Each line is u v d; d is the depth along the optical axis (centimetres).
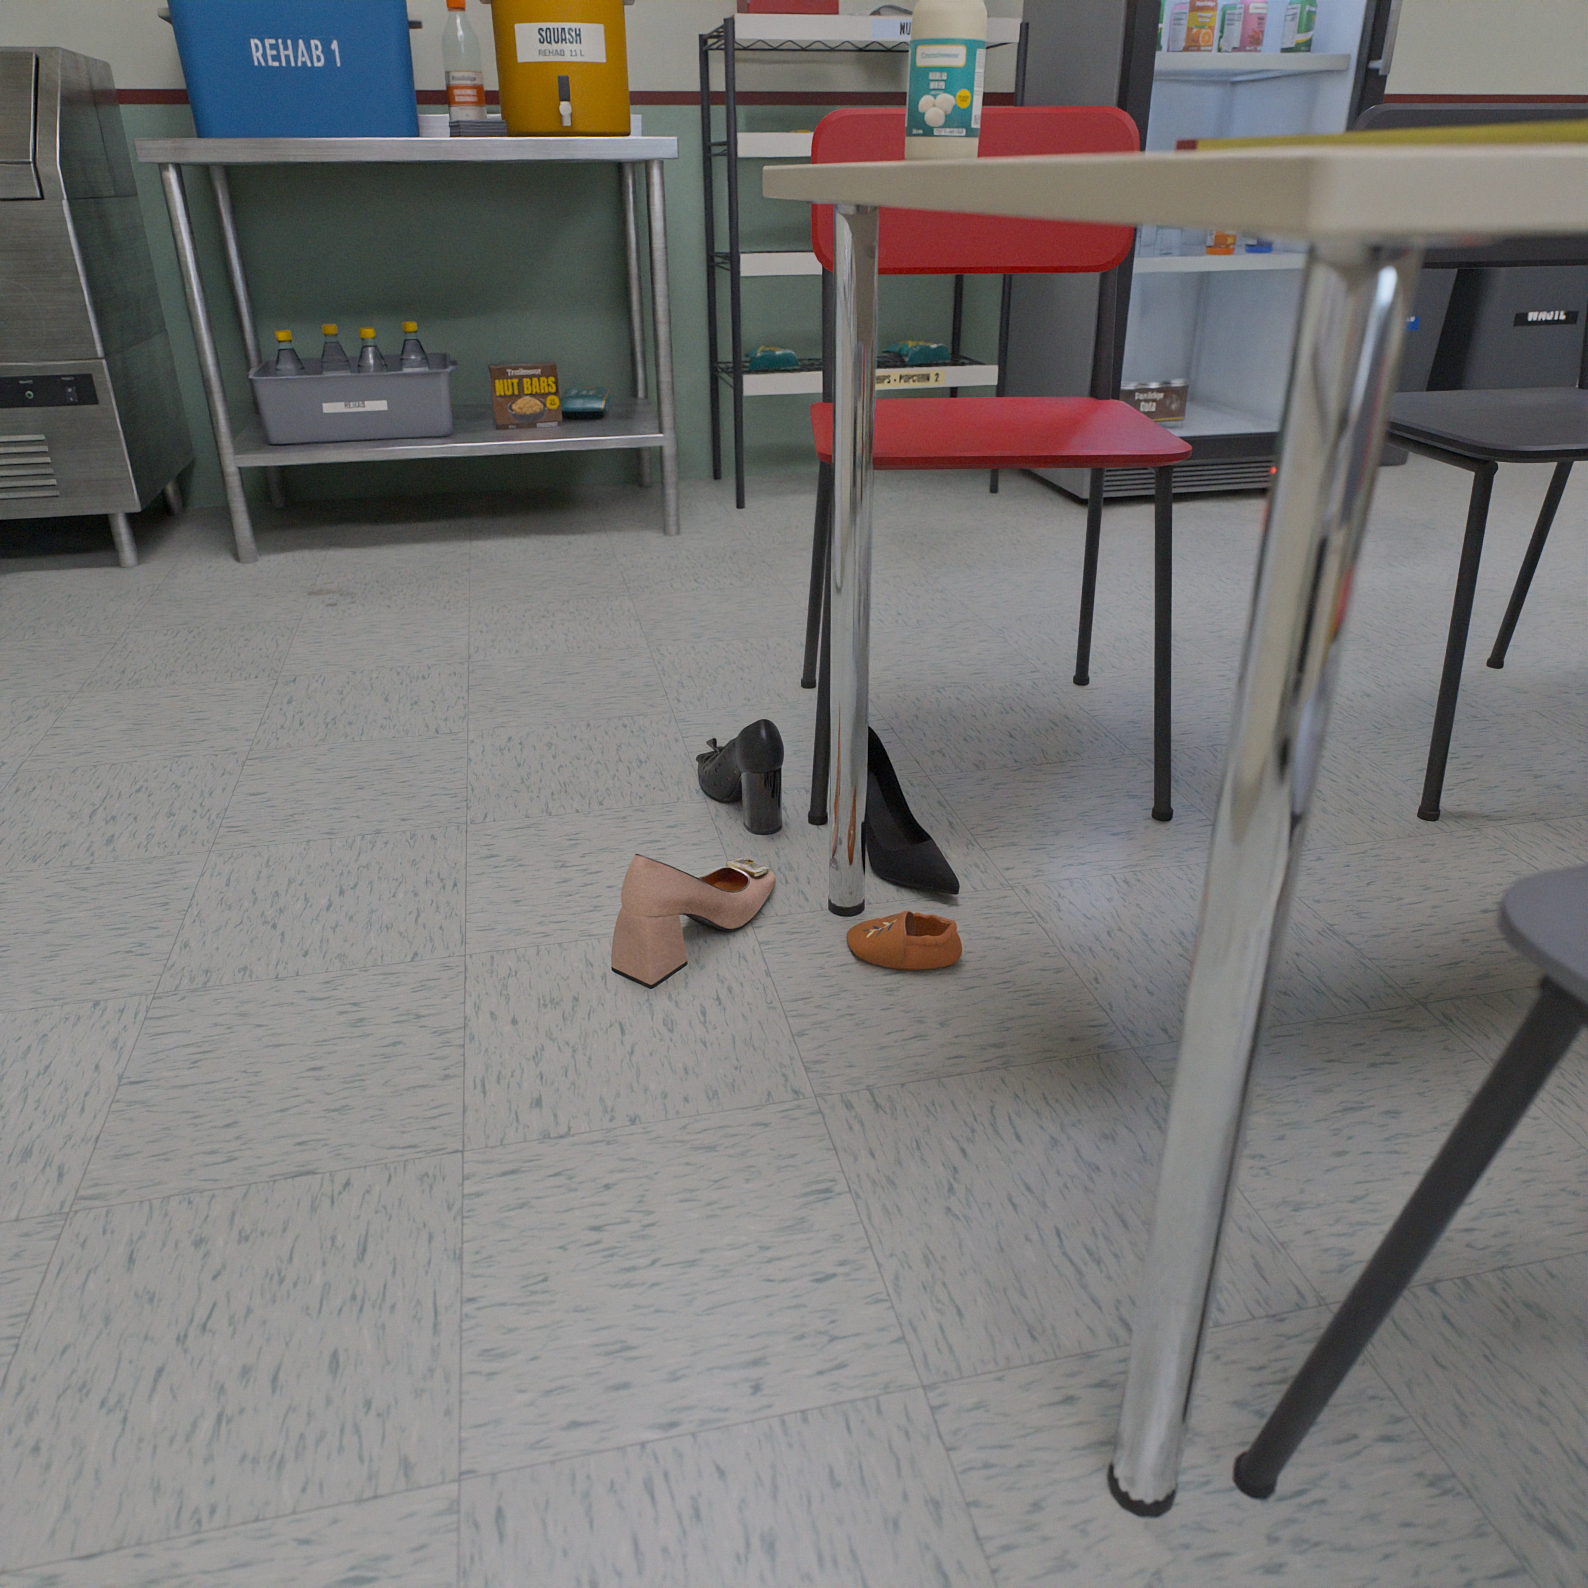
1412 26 327.6
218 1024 122.0
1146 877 145.9
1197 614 231.8
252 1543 75.6
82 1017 123.1
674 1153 105.4
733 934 135.6
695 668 208.6
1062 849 152.0
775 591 246.7
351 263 298.1
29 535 290.0
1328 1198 100.2
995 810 161.4
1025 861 149.5
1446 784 167.2
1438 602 237.1
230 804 164.7
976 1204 99.9
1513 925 53.3
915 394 341.0
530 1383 85.4
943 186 69.0
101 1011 124.0
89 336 243.2
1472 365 337.9
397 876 147.5
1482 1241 96.1
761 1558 74.5
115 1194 101.7
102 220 253.3
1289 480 49.7
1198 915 138.3
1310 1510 76.9
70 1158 105.4
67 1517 77.2
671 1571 73.9
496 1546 75.3
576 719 189.5
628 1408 83.7
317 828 158.5
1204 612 232.9
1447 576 252.1
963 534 284.2
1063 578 253.0
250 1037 120.1
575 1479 79.1
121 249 264.5
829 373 172.8
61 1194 101.7
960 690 198.8
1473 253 170.2
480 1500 77.9
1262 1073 114.1
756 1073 114.7
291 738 183.9
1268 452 303.0
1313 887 143.5
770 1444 81.2
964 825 157.8
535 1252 95.8
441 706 194.6
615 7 249.2
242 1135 107.8
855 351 112.4
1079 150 164.5
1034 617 231.0
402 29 248.7
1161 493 147.8
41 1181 103.0
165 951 133.5
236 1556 74.9
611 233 307.5
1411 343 329.3
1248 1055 61.2
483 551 274.6
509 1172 103.5
